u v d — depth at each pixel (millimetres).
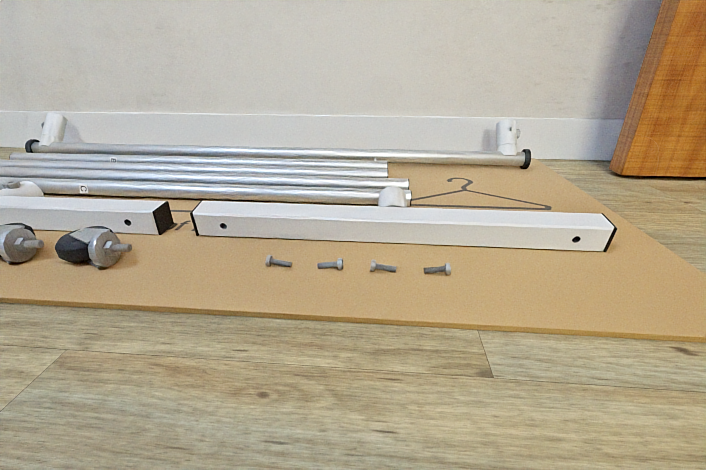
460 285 322
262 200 500
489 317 283
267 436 201
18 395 225
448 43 672
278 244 392
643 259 364
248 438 200
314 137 760
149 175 553
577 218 375
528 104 705
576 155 730
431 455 191
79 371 242
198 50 714
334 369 243
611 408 217
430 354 256
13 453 192
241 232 401
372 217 381
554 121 706
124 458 190
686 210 495
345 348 261
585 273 340
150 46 718
